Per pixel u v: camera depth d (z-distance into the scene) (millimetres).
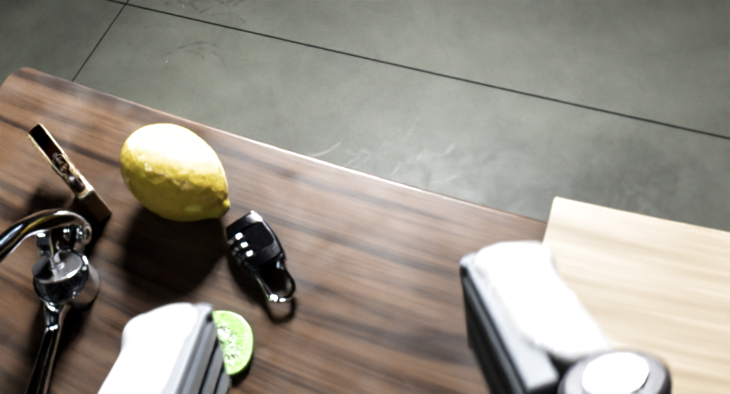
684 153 1039
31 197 542
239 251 442
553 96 1222
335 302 409
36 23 1859
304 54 1501
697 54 1145
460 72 1335
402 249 417
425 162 1237
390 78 1385
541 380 60
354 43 1474
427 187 1203
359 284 412
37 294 456
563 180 1109
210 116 1476
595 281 346
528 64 1287
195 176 450
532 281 80
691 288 317
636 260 343
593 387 54
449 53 1373
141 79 1608
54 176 549
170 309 101
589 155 1117
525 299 76
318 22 1546
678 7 1227
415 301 391
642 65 1184
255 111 1446
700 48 1150
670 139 1067
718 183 975
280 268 429
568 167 1120
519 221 399
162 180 450
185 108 1512
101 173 536
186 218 456
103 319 452
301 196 468
